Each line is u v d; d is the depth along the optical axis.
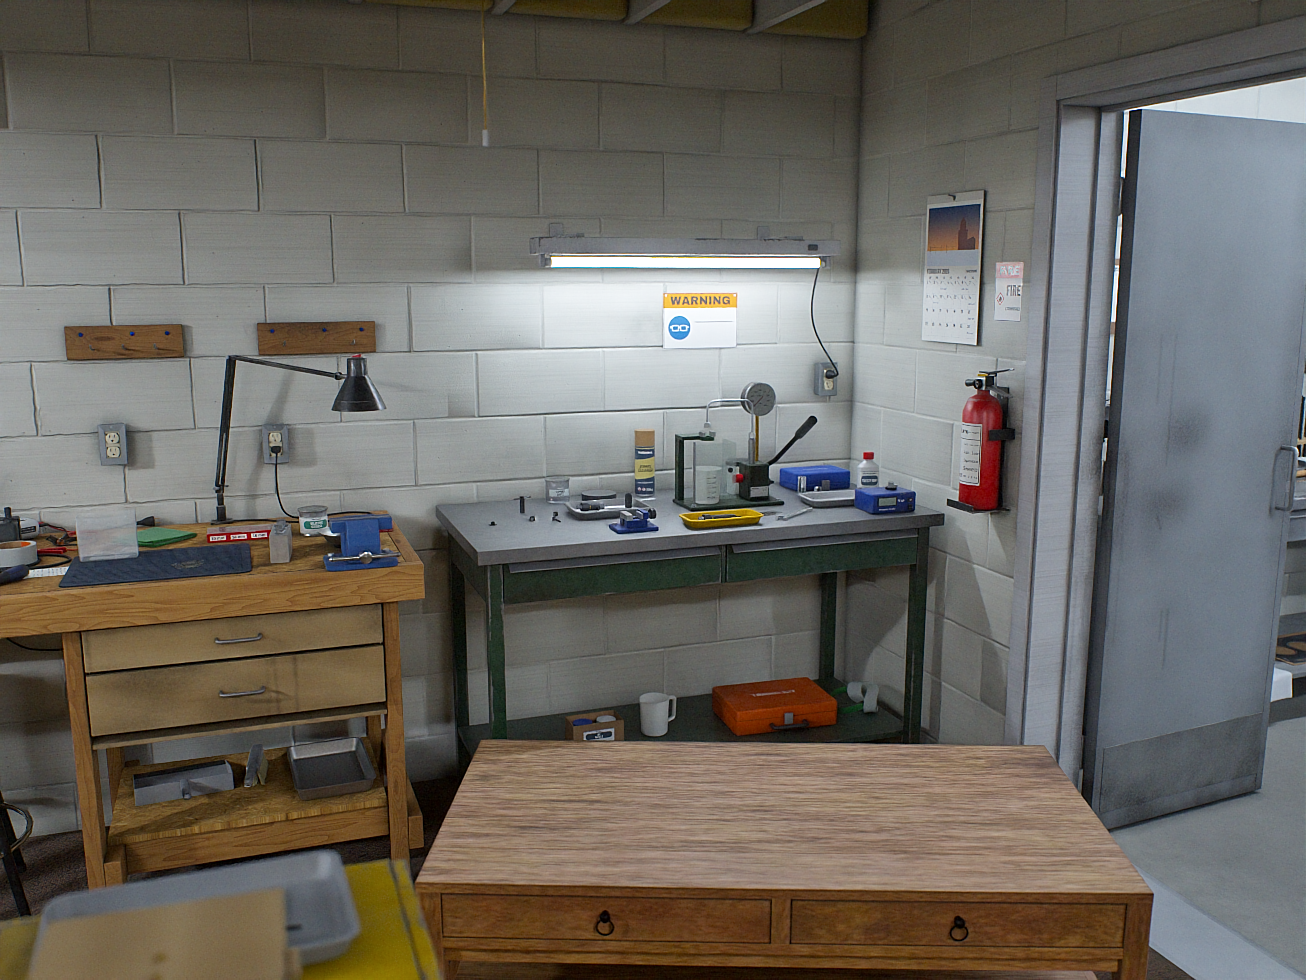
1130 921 2.151
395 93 3.292
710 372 3.777
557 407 3.618
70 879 3.060
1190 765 3.409
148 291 3.159
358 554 2.697
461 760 3.631
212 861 2.895
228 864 3.145
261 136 3.190
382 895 1.296
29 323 3.071
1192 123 2.993
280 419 3.338
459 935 2.207
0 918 2.868
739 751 2.796
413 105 3.314
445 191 3.387
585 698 3.824
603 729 3.434
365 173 3.301
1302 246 3.239
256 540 3.060
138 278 3.146
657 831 2.391
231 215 3.199
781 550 3.270
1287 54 2.259
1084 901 2.147
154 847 2.839
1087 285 3.004
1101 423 3.097
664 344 3.701
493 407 3.548
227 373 3.162
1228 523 3.302
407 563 2.813
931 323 3.474
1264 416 3.290
